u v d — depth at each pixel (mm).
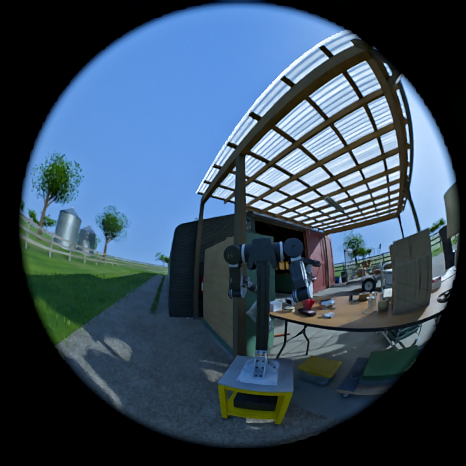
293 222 4957
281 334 1583
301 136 1503
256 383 337
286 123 1343
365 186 2217
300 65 560
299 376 607
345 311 591
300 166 2129
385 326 215
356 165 1673
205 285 2321
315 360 666
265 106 1154
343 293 3435
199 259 2762
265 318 552
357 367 328
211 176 2638
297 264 567
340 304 760
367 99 520
